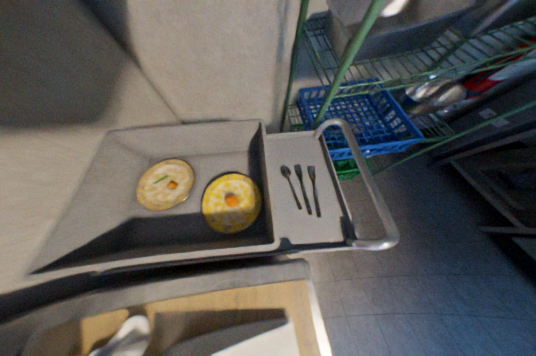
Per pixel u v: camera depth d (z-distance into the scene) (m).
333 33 0.459
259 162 0.493
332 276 1.041
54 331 0.288
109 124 0.487
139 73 0.655
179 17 0.535
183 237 0.403
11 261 0.302
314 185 0.446
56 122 0.373
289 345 0.241
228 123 0.406
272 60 0.685
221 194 0.443
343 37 0.414
